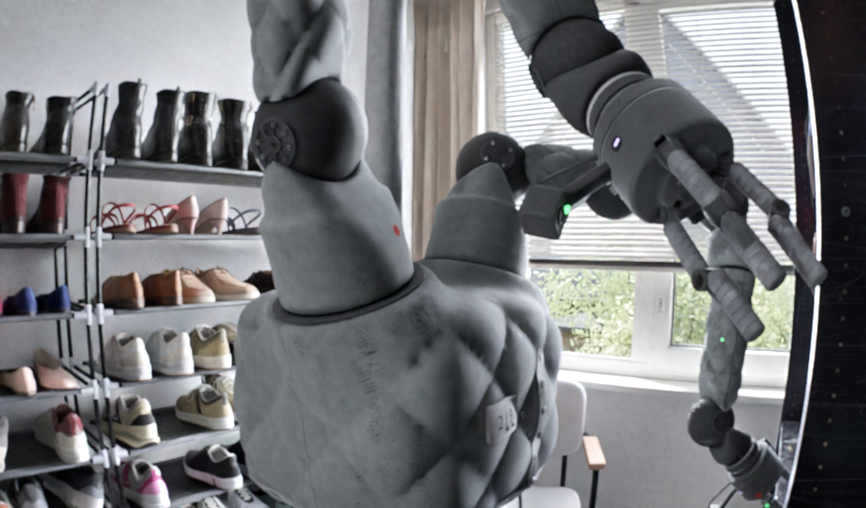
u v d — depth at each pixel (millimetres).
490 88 2394
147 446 1110
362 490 520
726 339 733
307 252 507
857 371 509
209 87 1619
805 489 539
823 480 524
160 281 1199
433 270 714
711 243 796
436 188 2277
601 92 348
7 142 862
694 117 288
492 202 745
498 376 576
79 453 954
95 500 987
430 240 781
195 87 1576
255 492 1539
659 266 1890
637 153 302
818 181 544
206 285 1380
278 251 521
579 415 1871
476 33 2144
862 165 505
